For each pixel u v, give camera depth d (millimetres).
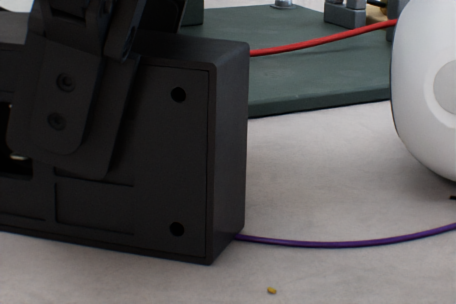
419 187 387
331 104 488
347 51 570
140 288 296
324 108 489
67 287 294
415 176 399
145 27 356
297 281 305
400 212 362
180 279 303
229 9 678
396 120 374
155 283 300
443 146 359
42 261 310
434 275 311
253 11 674
